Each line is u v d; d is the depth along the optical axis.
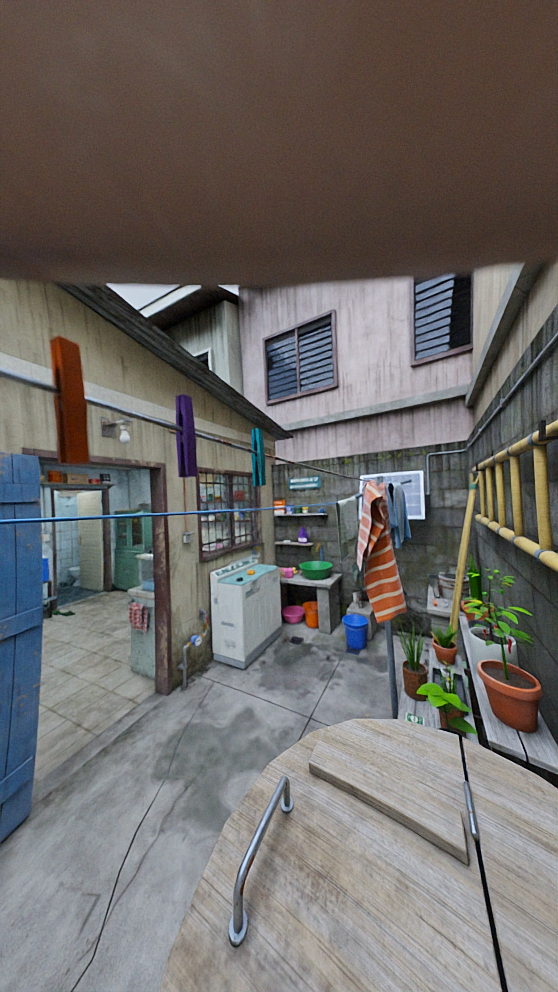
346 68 0.056
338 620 3.597
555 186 0.060
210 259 0.089
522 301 1.724
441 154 0.059
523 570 1.277
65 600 5.254
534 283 1.576
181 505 2.672
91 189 0.083
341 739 0.479
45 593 4.731
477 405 3.313
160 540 2.509
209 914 0.314
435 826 0.359
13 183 0.089
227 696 2.407
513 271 1.621
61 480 4.790
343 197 0.067
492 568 1.979
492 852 0.352
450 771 0.431
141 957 1.218
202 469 2.922
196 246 0.085
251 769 1.794
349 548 1.811
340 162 0.063
